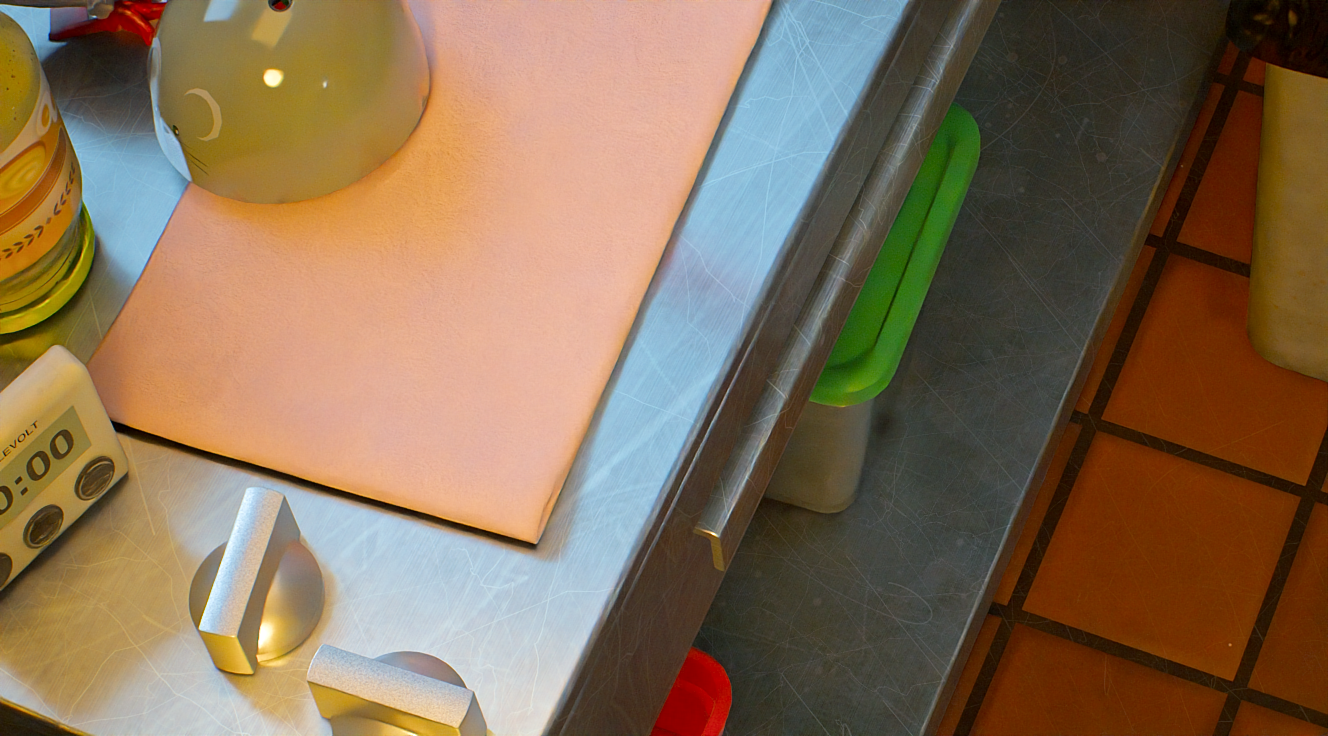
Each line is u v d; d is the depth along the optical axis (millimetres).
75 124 955
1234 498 1919
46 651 858
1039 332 1684
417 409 892
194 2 901
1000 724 1841
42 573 871
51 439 839
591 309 911
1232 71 2092
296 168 910
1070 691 1852
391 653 851
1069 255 1710
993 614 1880
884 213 1014
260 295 916
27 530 855
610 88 954
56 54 970
